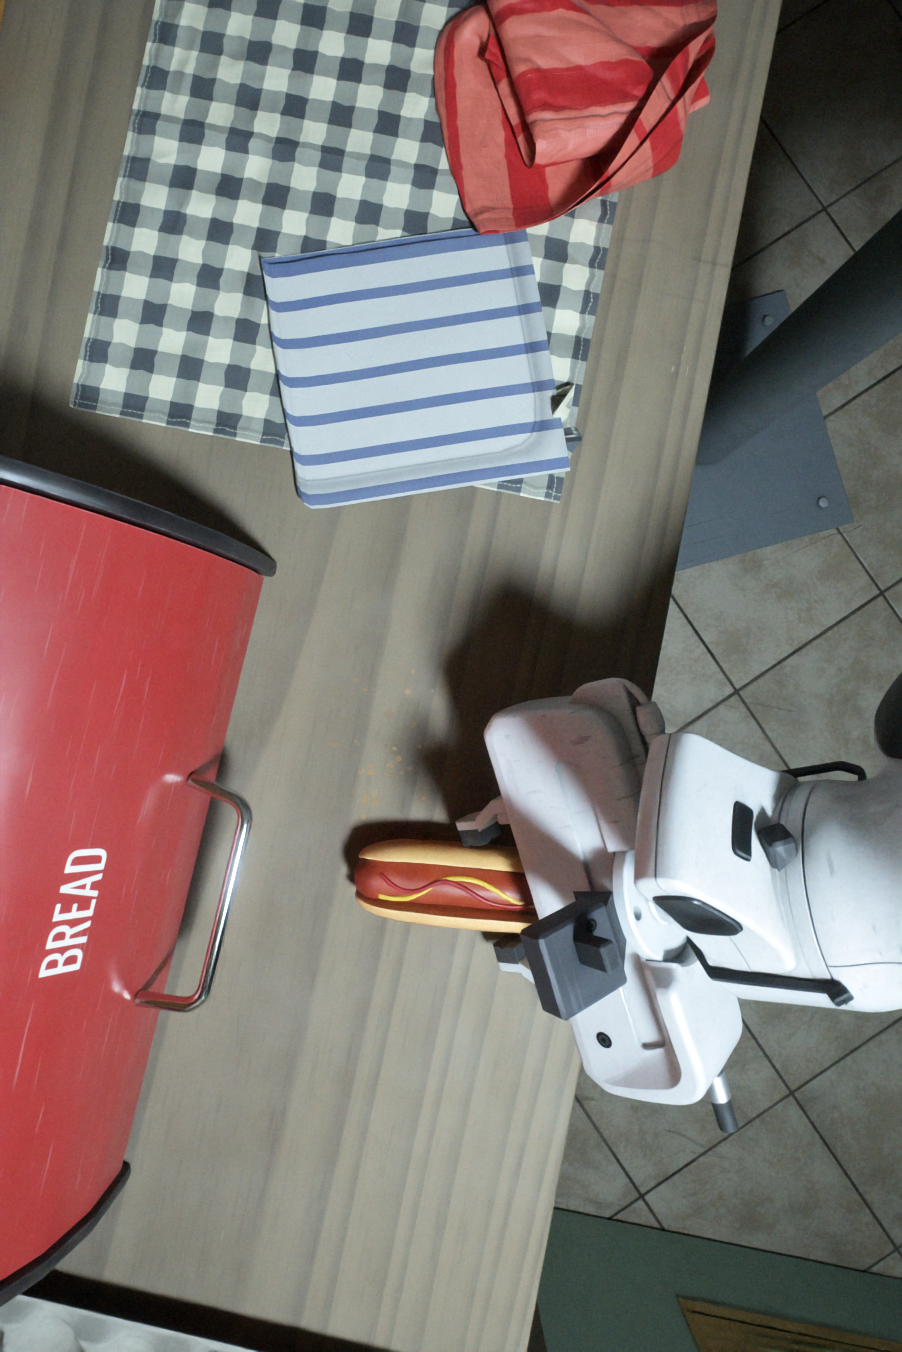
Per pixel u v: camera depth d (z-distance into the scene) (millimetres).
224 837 448
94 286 457
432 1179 441
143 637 348
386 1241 440
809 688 1351
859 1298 1242
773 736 1348
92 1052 369
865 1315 1206
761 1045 1332
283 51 462
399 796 449
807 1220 1320
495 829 422
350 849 447
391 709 450
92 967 359
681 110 430
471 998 445
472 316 448
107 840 352
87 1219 394
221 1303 439
